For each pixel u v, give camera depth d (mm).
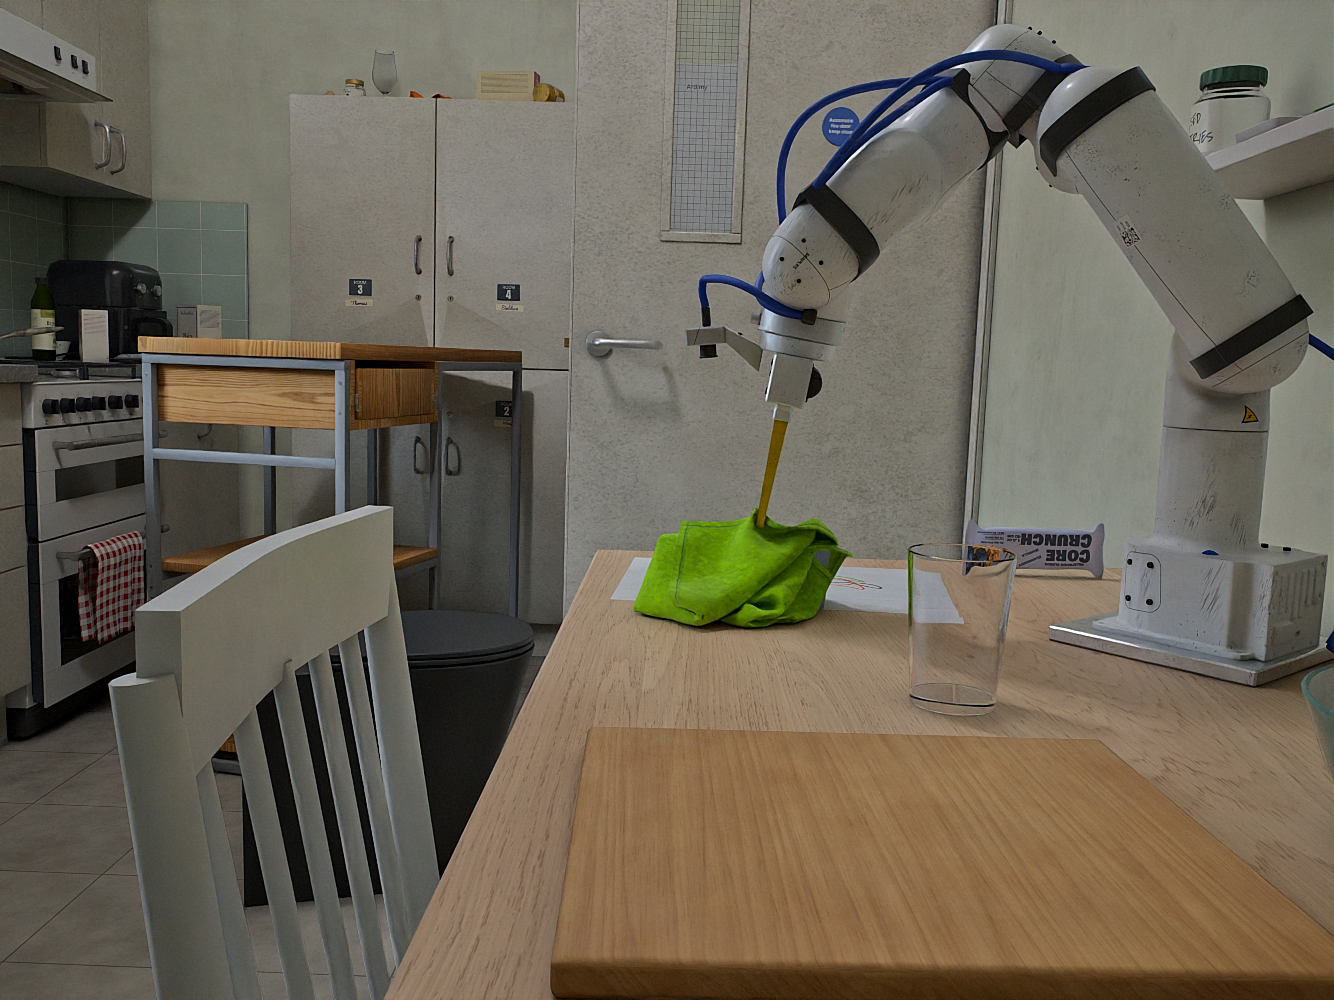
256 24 3758
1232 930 434
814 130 2282
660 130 2286
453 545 3595
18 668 2658
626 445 2365
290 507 3954
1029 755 626
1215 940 426
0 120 3147
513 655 2083
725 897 447
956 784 578
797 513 2377
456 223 3473
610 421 2359
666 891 451
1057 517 1811
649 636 935
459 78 3770
